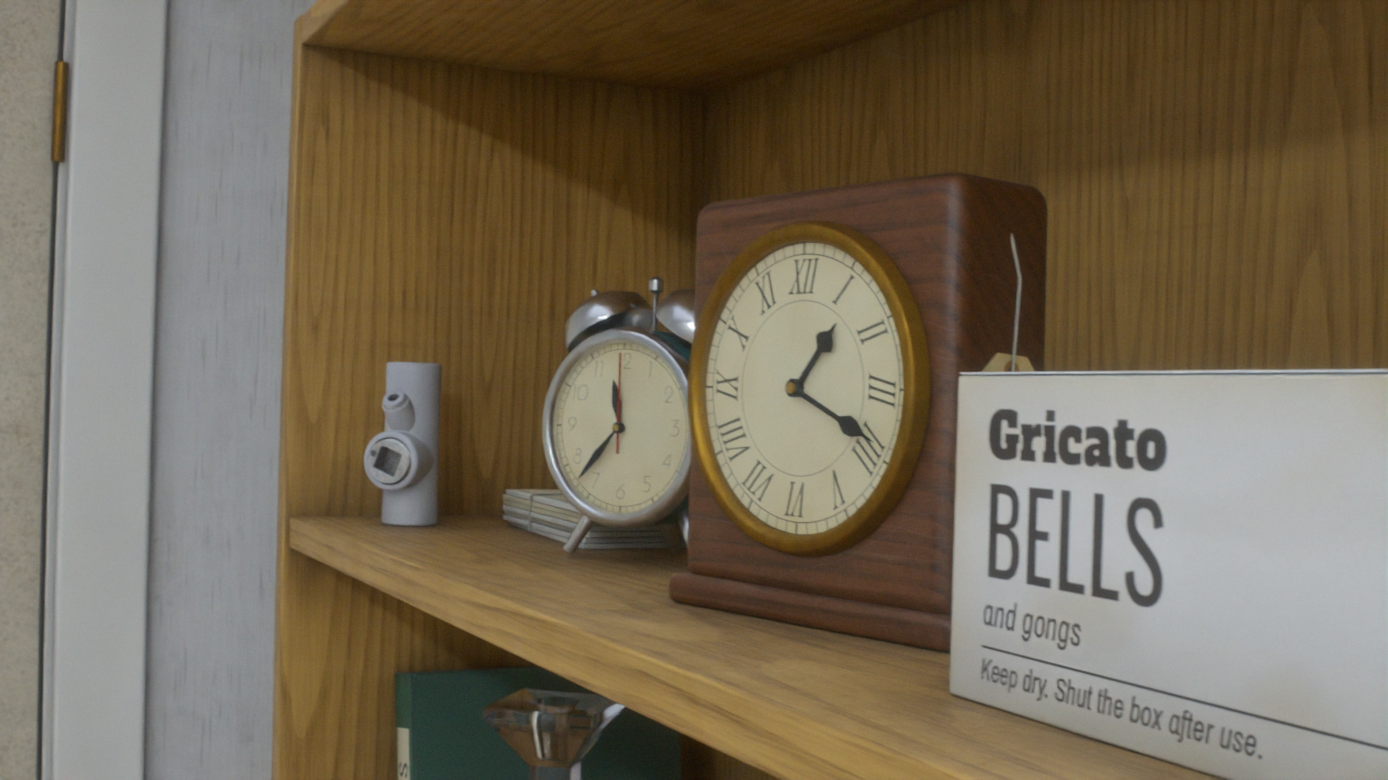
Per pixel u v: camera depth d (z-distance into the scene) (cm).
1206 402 33.6
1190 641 33.8
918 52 85.0
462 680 96.8
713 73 100.7
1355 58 58.3
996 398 40.5
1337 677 30.0
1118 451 36.1
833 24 86.7
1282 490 31.5
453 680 96.6
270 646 111.2
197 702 108.8
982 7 79.9
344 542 82.2
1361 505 29.7
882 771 35.5
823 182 93.8
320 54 95.8
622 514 72.1
